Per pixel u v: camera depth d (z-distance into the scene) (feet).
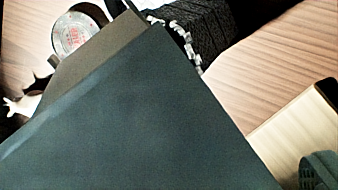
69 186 0.342
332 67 1.540
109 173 0.344
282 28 1.558
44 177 0.337
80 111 0.327
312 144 1.609
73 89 0.326
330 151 0.409
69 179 0.341
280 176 1.703
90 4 1.802
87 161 0.339
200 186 0.360
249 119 1.730
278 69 1.617
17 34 1.995
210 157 0.354
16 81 2.097
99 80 0.323
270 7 1.547
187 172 0.354
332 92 1.572
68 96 0.326
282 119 1.618
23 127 0.329
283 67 1.607
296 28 1.539
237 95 1.713
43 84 2.041
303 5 1.502
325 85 1.573
